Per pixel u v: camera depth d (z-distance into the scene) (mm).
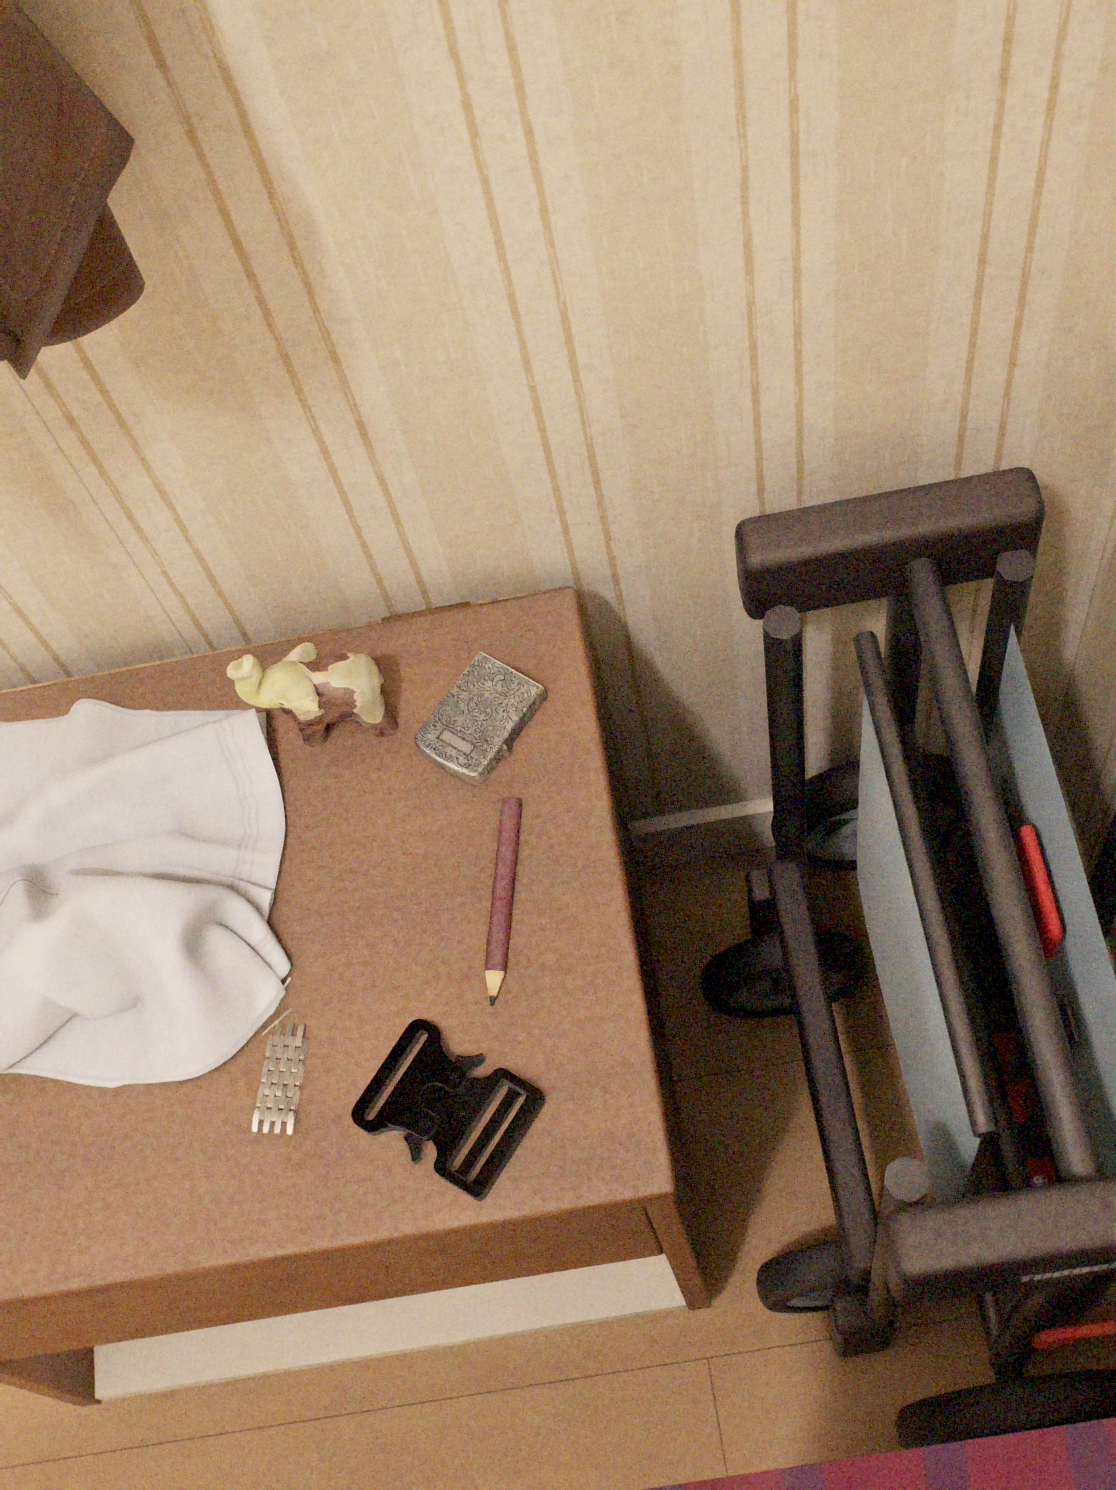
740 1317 1256
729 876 1395
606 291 825
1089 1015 889
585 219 782
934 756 1270
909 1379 1224
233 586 1001
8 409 844
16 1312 943
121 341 813
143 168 724
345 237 773
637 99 725
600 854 920
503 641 981
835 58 720
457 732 945
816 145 761
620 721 1205
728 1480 594
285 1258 858
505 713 946
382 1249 922
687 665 1148
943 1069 859
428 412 886
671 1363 1249
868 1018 1333
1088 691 1191
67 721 981
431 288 808
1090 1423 586
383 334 831
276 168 733
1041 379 927
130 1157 886
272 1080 890
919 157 775
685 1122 1319
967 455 980
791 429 938
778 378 898
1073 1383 1076
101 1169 886
